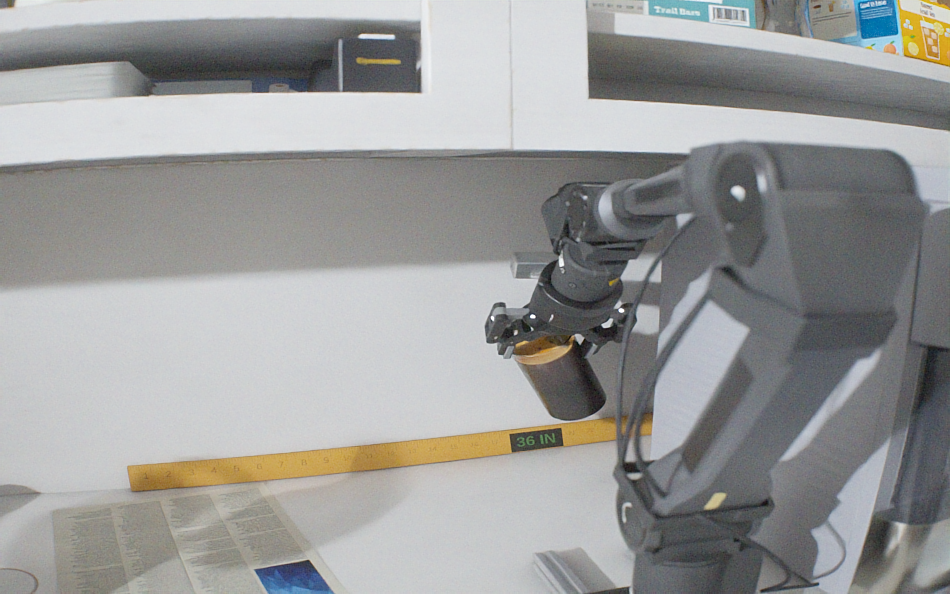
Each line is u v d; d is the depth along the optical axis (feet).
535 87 1.845
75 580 2.012
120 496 2.675
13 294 2.468
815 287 1.063
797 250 1.040
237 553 2.268
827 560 1.921
